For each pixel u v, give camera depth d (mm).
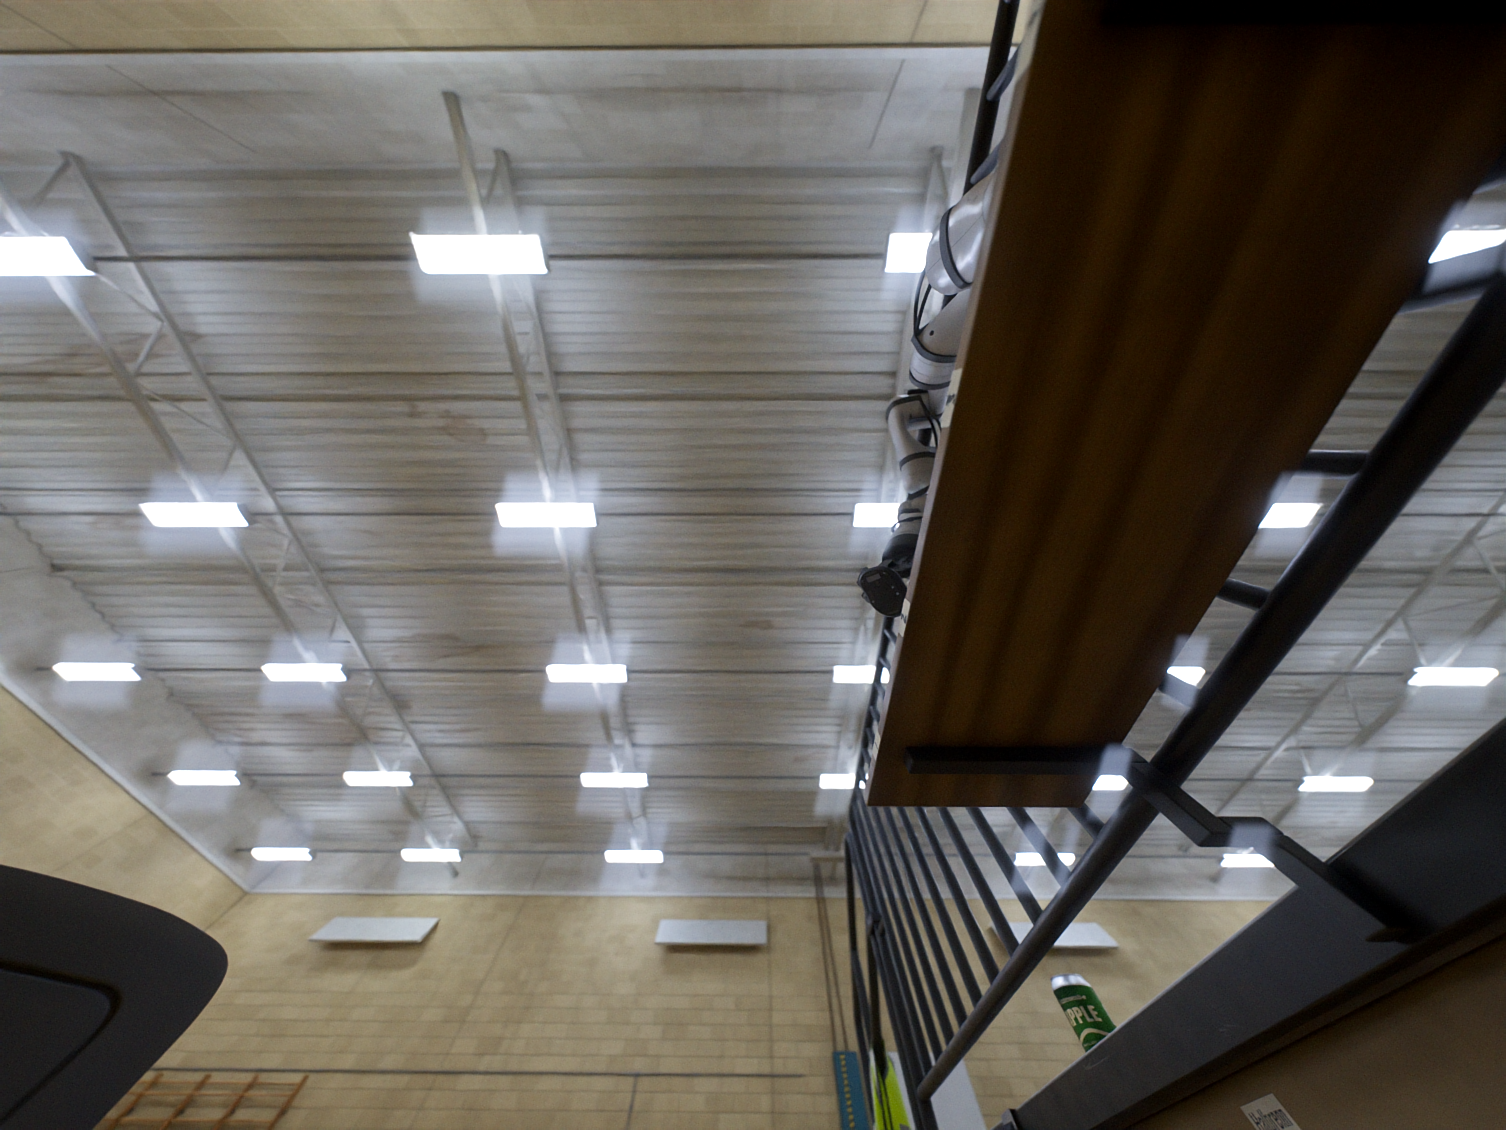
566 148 4534
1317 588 336
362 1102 6964
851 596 7622
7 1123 325
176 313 5523
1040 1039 7697
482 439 6270
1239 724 9181
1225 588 398
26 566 7106
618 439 6256
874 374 5844
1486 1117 291
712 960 8878
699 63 3523
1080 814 576
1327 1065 372
